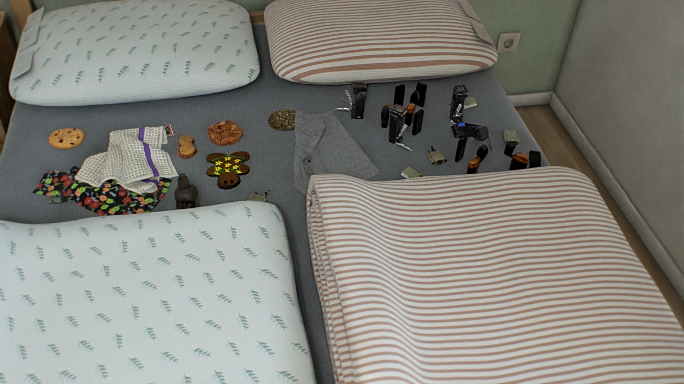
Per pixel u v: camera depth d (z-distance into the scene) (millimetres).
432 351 1160
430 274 1287
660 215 2089
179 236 1334
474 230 1376
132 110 1792
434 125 1790
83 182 1553
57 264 1271
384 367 1058
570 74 2544
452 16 1928
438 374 1126
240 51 1814
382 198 1412
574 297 1258
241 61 1796
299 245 1462
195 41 1785
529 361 1154
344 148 1700
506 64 2554
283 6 1981
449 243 1347
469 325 1203
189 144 1672
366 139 1737
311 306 1344
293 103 1840
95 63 1715
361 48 1818
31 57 1727
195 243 1324
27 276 1240
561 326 1209
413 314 1211
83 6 1910
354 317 1126
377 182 1470
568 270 1307
